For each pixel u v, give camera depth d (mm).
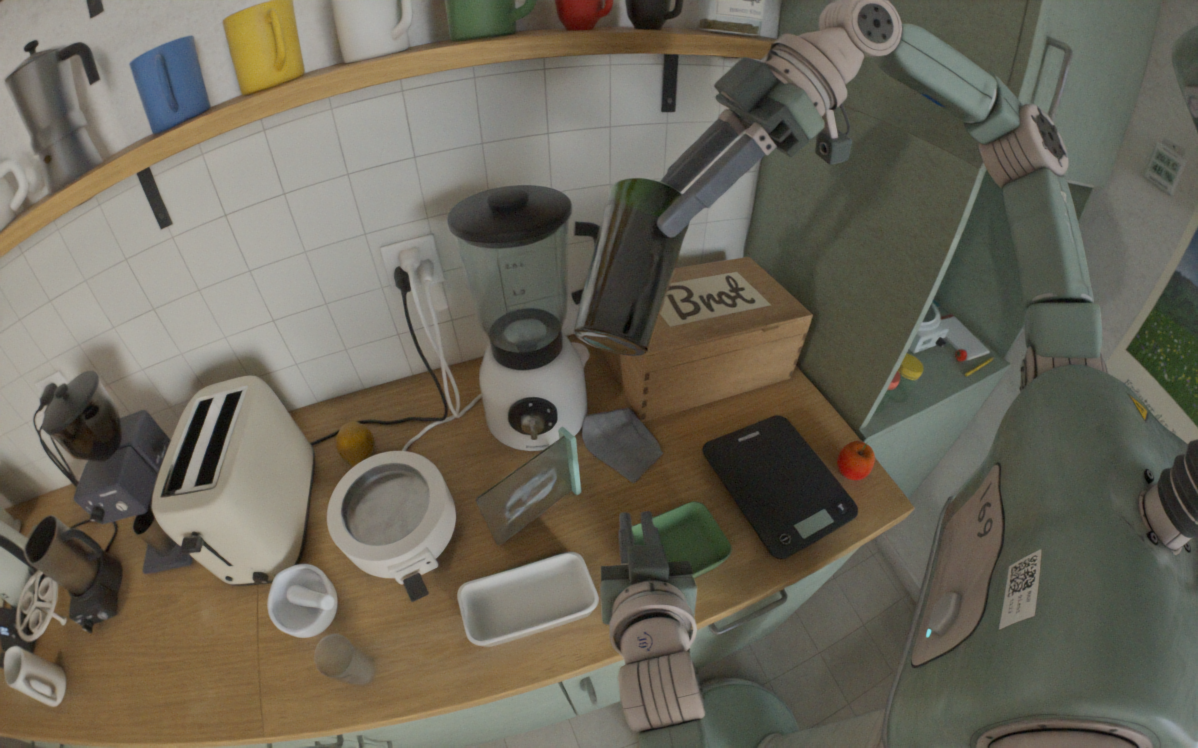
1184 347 427
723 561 562
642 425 755
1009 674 130
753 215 866
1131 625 94
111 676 393
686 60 605
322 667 477
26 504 571
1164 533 115
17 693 296
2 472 504
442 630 527
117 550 546
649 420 767
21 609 389
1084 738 87
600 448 721
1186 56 51
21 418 483
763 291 768
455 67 373
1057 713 100
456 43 380
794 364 804
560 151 656
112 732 334
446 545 594
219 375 673
